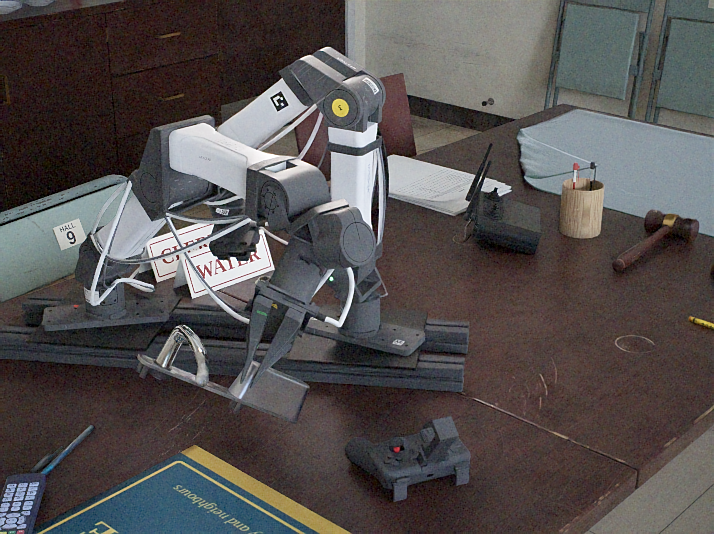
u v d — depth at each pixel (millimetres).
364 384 1735
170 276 2107
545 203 2468
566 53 4971
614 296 2029
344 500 1462
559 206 2451
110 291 1771
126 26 4198
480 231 2188
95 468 1531
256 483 1496
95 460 1549
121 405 1684
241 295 2037
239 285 2077
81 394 1714
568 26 4945
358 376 1731
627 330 1906
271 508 1445
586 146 2841
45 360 1806
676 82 4647
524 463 1539
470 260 2181
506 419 1644
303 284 1379
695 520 2659
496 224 2193
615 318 1948
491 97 5451
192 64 4479
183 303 1913
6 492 1441
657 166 2696
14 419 1648
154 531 1402
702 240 2271
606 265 2157
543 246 2244
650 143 2863
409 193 2479
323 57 1666
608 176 2630
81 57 4090
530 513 1435
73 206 2413
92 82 4154
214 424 1634
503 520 1422
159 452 1567
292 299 1349
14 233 2298
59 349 1795
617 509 2700
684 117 4789
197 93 4538
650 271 2131
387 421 1640
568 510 1441
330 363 1711
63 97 4080
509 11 5234
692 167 2688
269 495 1471
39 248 2336
